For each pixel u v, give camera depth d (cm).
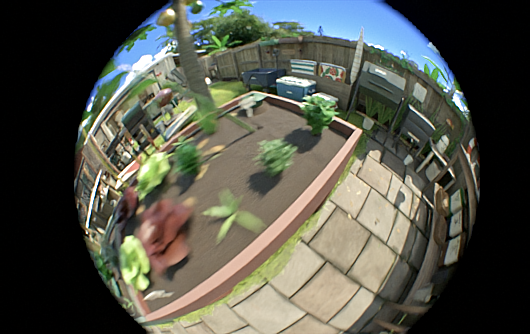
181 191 30.9
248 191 29.0
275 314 50.4
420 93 63.7
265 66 249.4
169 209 21.0
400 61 55.5
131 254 12.0
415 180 93.7
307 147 35.8
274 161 26.2
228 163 35.0
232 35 900.0
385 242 68.8
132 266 10.2
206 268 19.0
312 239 82.2
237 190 29.6
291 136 39.2
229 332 35.9
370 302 41.4
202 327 33.5
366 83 94.1
